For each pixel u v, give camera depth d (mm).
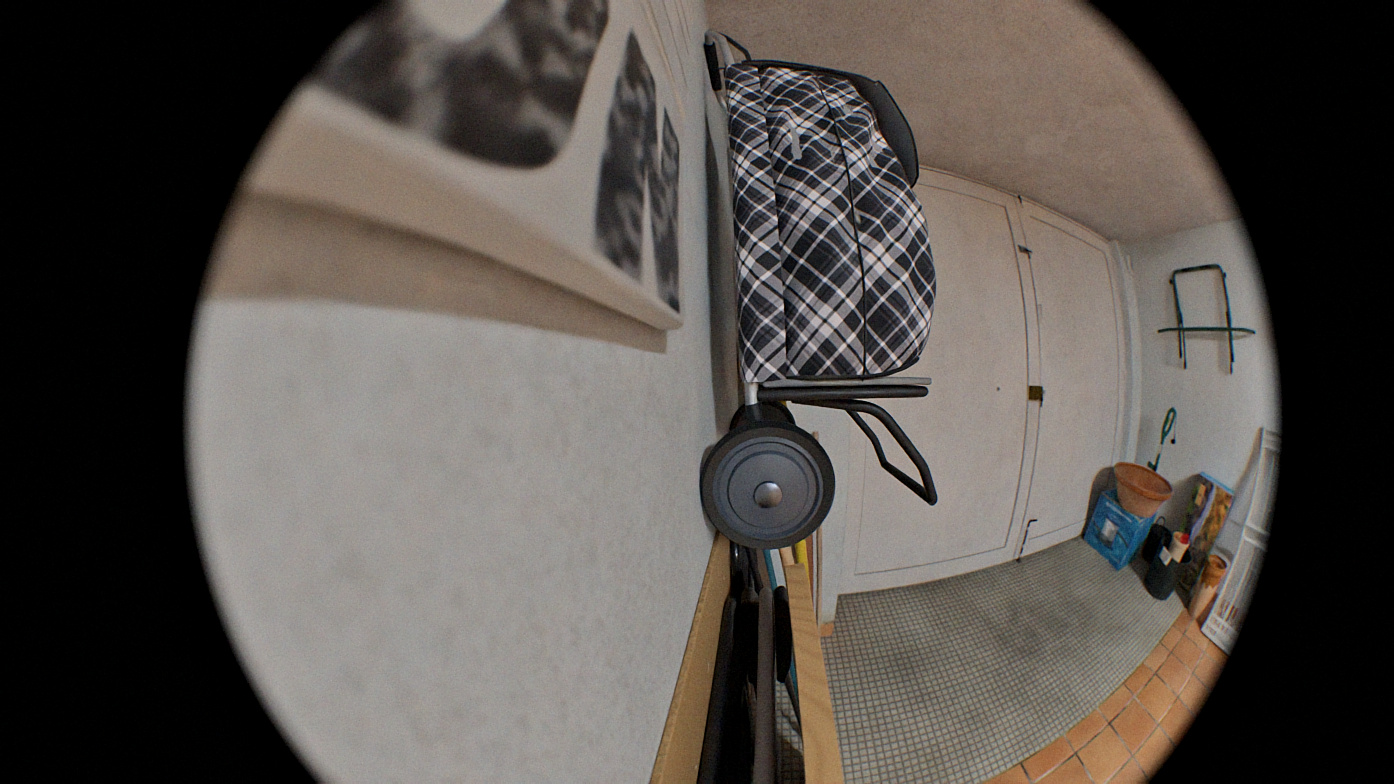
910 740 649
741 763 379
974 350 1288
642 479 195
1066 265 1119
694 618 302
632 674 142
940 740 598
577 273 87
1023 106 454
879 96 330
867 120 321
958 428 1349
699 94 378
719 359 622
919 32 350
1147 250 645
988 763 402
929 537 1435
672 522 257
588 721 89
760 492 356
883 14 324
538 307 94
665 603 219
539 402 97
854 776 570
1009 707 586
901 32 379
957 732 600
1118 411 1174
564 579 102
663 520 233
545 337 100
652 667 173
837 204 339
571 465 117
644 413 204
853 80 327
